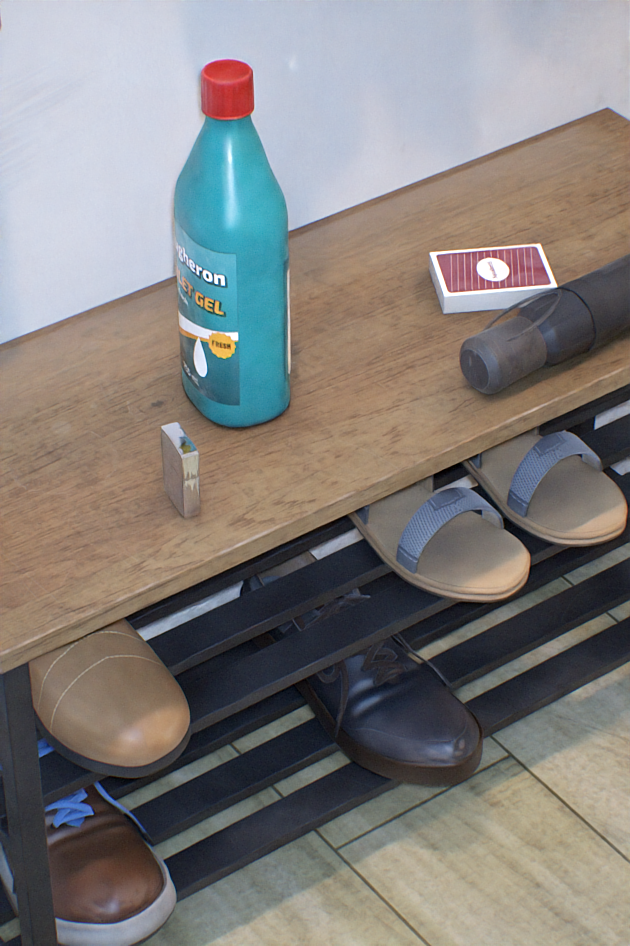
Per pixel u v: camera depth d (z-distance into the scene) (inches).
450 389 68.99
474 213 76.41
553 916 77.10
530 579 84.07
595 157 79.10
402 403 68.47
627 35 81.86
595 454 76.43
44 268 71.59
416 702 76.36
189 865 73.60
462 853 79.24
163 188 72.80
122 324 71.60
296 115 74.54
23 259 70.93
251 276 64.30
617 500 75.79
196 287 65.08
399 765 75.55
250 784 76.29
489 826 80.19
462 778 75.59
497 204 76.83
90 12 67.73
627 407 91.85
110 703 66.75
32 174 69.48
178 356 70.30
